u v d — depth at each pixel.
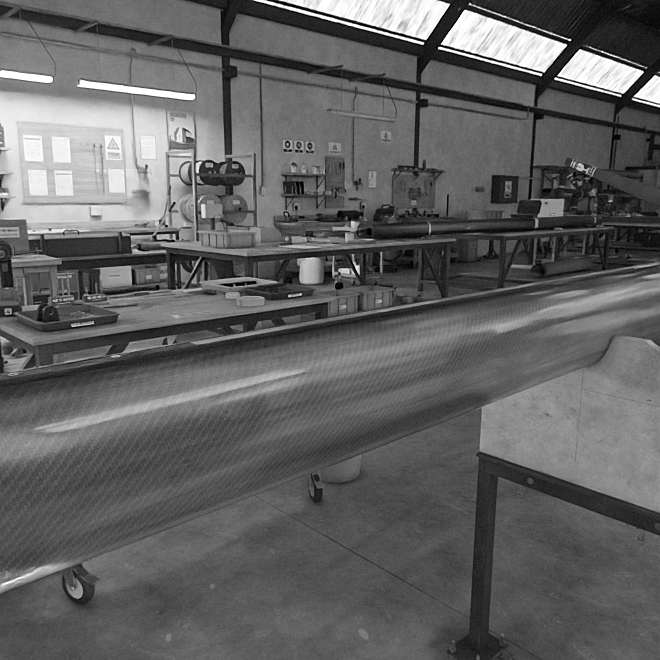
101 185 8.134
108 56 7.968
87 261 5.913
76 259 5.735
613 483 1.413
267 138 9.822
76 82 7.750
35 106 7.473
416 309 0.972
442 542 2.419
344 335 0.833
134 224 7.868
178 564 2.267
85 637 1.890
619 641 1.883
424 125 12.321
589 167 3.760
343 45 10.599
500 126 14.094
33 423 0.557
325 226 10.031
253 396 0.713
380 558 2.310
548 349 1.177
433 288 9.185
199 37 8.782
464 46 12.715
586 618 1.985
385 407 0.876
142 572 2.218
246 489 0.745
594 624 1.957
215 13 8.894
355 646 1.857
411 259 11.802
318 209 10.764
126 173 8.354
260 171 9.825
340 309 5.320
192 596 2.086
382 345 0.864
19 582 0.584
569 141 16.321
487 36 12.771
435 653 1.830
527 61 14.224
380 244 5.298
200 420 0.667
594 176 3.745
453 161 13.119
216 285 2.694
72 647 1.848
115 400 0.610
